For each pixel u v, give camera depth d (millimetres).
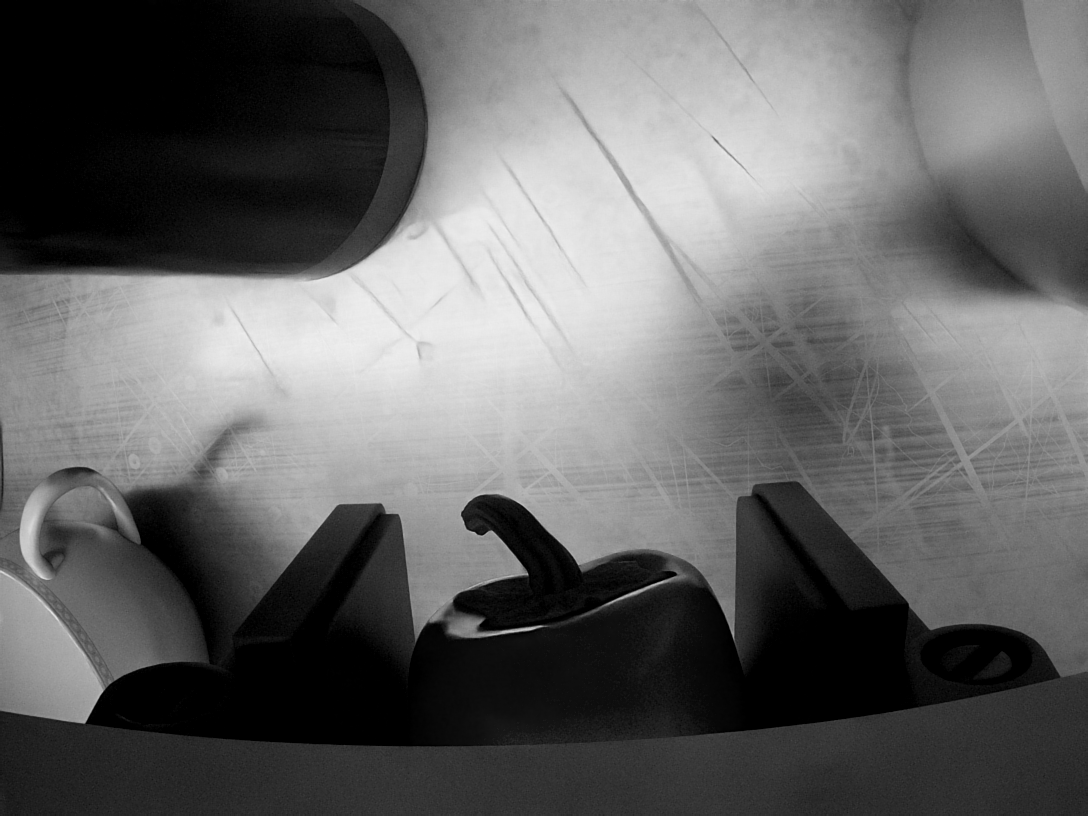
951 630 63
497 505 102
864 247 198
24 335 282
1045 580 200
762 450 216
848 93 191
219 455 264
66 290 270
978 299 192
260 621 68
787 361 209
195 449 266
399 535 102
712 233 208
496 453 236
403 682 97
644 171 209
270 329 248
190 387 262
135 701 59
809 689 69
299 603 72
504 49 212
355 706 75
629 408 223
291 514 260
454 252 227
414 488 246
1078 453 191
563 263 220
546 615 89
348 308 240
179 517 275
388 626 92
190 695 61
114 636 220
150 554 260
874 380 204
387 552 94
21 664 268
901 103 187
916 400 202
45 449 290
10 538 232
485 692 81
